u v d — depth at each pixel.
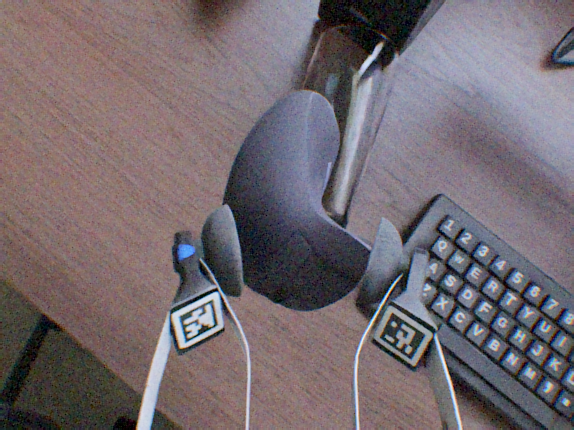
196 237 0.405
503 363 0.386
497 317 0.392
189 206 0.410
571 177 0.444
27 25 0.426
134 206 0.406
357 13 0.400
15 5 0.428
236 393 0.386
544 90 0.458
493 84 0.454
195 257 0.168
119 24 0.434
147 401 0.130
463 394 0.401
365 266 0.175
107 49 0.428
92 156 0.410
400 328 0.161
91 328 0.385
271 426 0.384
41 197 0.400
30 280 0.388
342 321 0.403
